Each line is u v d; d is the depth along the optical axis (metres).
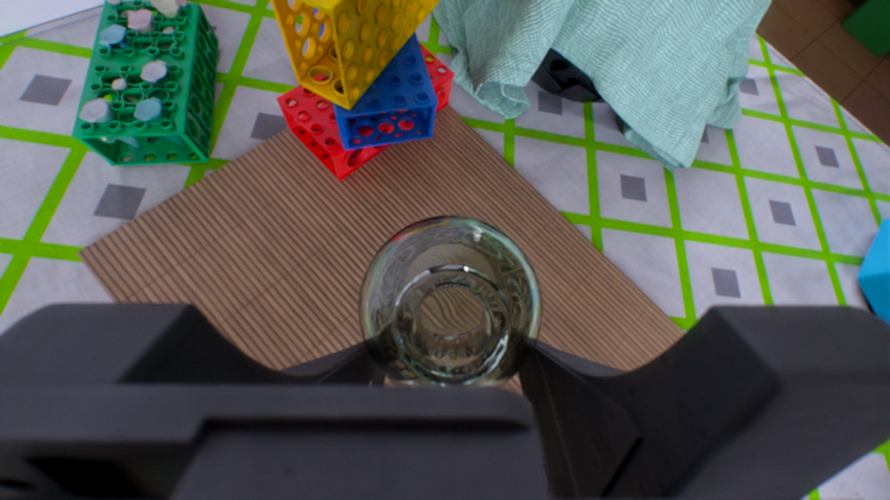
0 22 0.260
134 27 0.238
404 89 0.214
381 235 0.260
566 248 0.282
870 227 0.353
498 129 0.315
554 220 0.289
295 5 0.171
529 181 0.303
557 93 0.332
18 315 0.210
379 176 0.276
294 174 0.264
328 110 0.245
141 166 0.251
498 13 0.284
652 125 0.294
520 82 0.259
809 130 0.386
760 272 0.311
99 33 0.242
